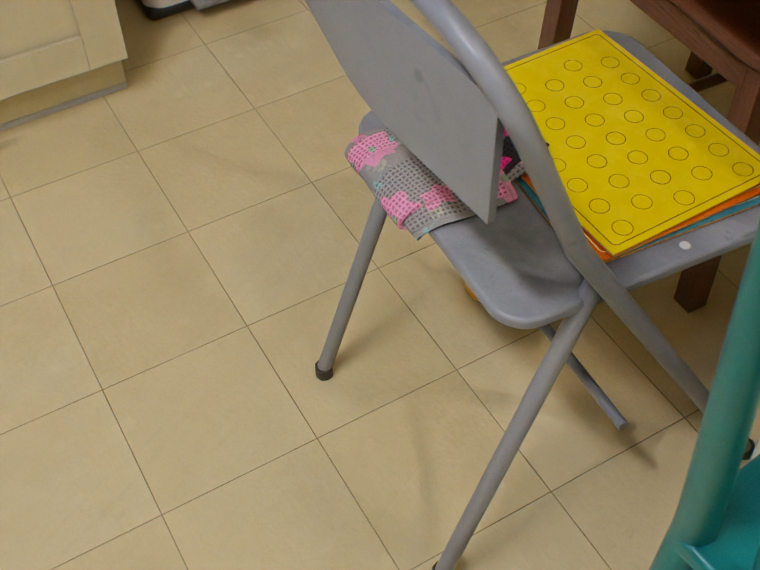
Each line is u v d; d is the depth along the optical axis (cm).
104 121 186.1
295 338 152.2
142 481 136.5
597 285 91.4
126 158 179.3
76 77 185.7
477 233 103.0
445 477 136.3
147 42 202.0
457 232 103.1
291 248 164.4
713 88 190.1
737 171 106.5
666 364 108.1
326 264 162.0
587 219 102.2
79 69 177.4
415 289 158.3
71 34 173.1
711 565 79.1
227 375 147.9
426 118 81.7
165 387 146.6
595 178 106.1
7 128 185.1
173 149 180.7
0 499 135.0
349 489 135.3
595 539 130.1
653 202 103.7
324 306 156.3
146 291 158.8
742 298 56.7
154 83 193.3
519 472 136.7
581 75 117.6
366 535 130.9
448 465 137.5
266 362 149.3
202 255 163.7
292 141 181.8
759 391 62.7
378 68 85.4
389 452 139.0
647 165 107.3
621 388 145.5
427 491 135.0
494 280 98.8
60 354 150.8
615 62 119.1
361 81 90.0
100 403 144.9
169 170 177.1
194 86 192.5
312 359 149.6
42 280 160.6
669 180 105.8
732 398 63.3
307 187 173.8
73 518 133.0
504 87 70.5
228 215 169.6
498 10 207.7
